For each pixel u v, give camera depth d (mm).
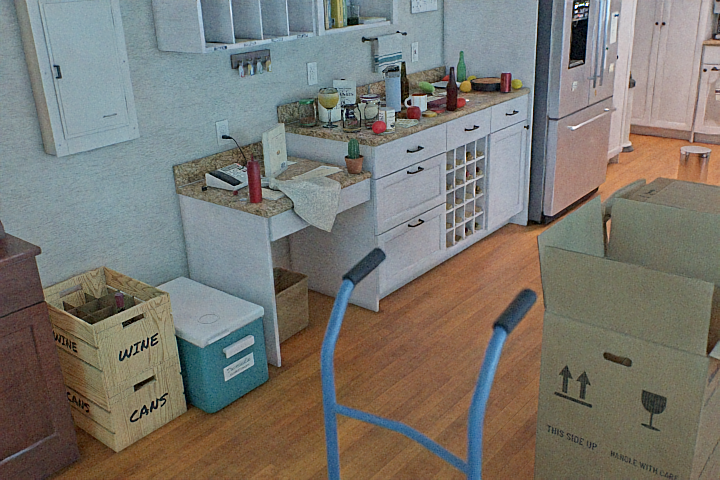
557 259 1977
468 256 4290
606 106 4972
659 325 1868
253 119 3554
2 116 2606
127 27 2920
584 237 2279
